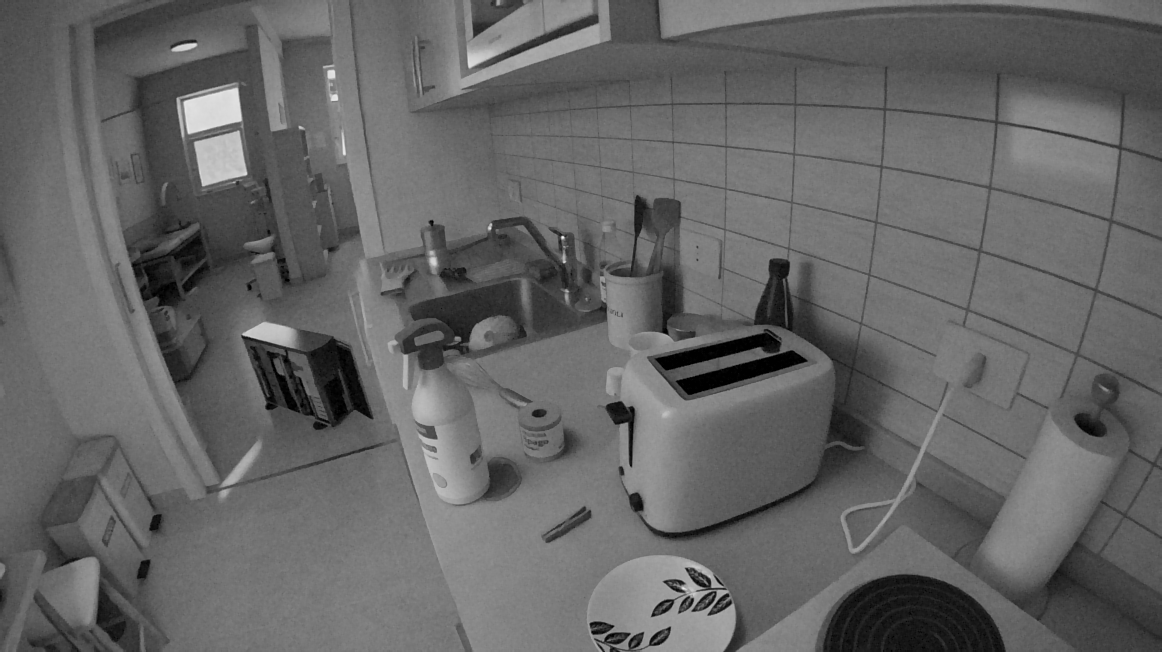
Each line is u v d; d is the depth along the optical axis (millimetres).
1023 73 325
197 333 3074
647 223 1066
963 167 441
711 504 523
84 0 901
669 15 368
